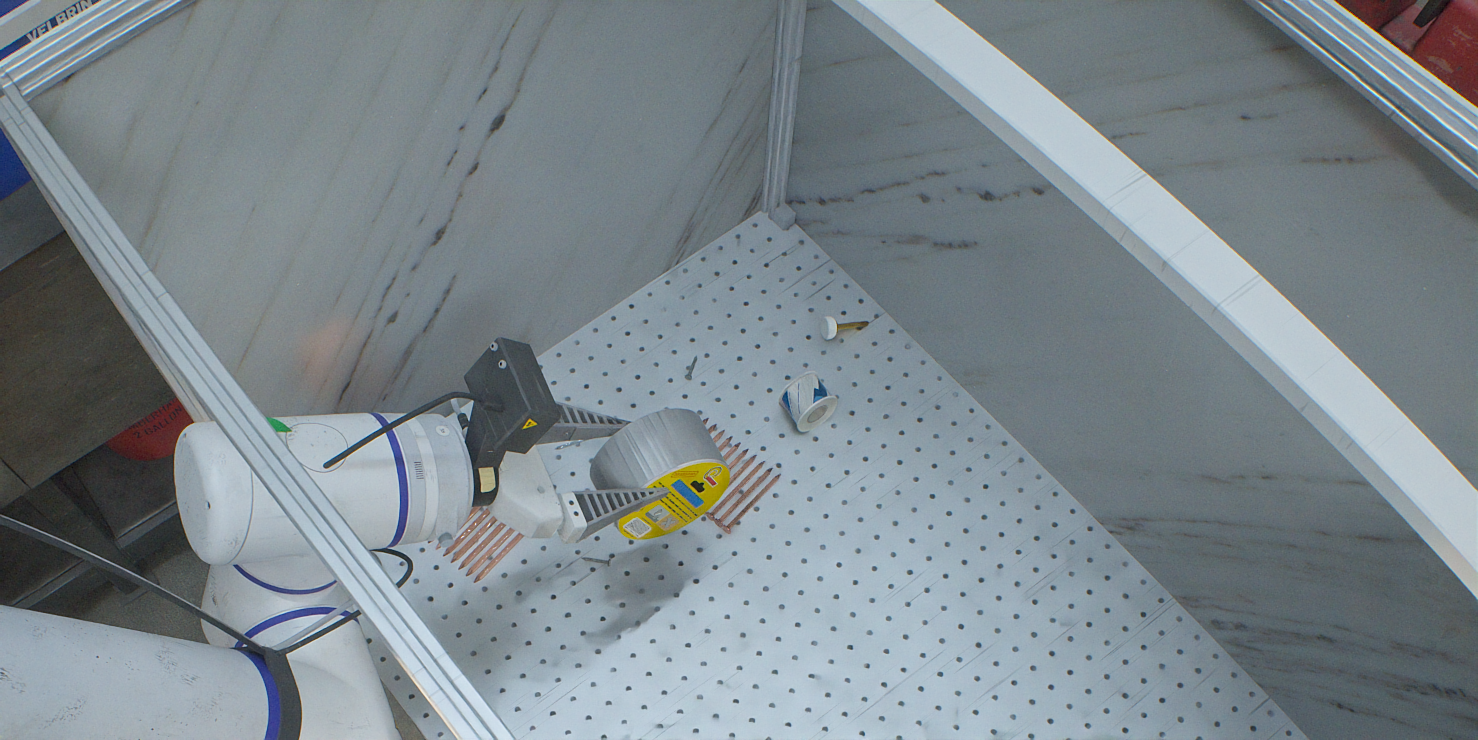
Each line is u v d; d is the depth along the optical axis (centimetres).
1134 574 120.2
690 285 132.5
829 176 123.3
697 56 107.5
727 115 117.5
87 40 67.3
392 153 94.4
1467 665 89.9
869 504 123.6
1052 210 99.2
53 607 200.2
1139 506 114.9
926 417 126.4
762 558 122.1
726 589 121.2
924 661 118.1
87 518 187.5
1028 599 119.8
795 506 123.8
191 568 211.6
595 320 131.5
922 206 113.7
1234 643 115.5
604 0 94.8
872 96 109.0
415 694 118.8
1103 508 119.9
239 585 89.7
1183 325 95.0
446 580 122.5
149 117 77.3
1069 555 121.1
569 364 129.9
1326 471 91.4
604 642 119.9
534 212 111.2
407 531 87.8
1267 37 70.1
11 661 63.6
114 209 81.7
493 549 122.8
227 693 76.9
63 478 203.3
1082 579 120.2
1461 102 62.5
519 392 83.0
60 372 155.7
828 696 118.4
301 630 89.0
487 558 122.9
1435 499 53.0
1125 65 82.0
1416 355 76.5
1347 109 68.6
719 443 126.3
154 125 78.1
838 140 117.9
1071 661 117.6
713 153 121.2
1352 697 105.1
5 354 147.3
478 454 88.9
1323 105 70.0
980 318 117.3
